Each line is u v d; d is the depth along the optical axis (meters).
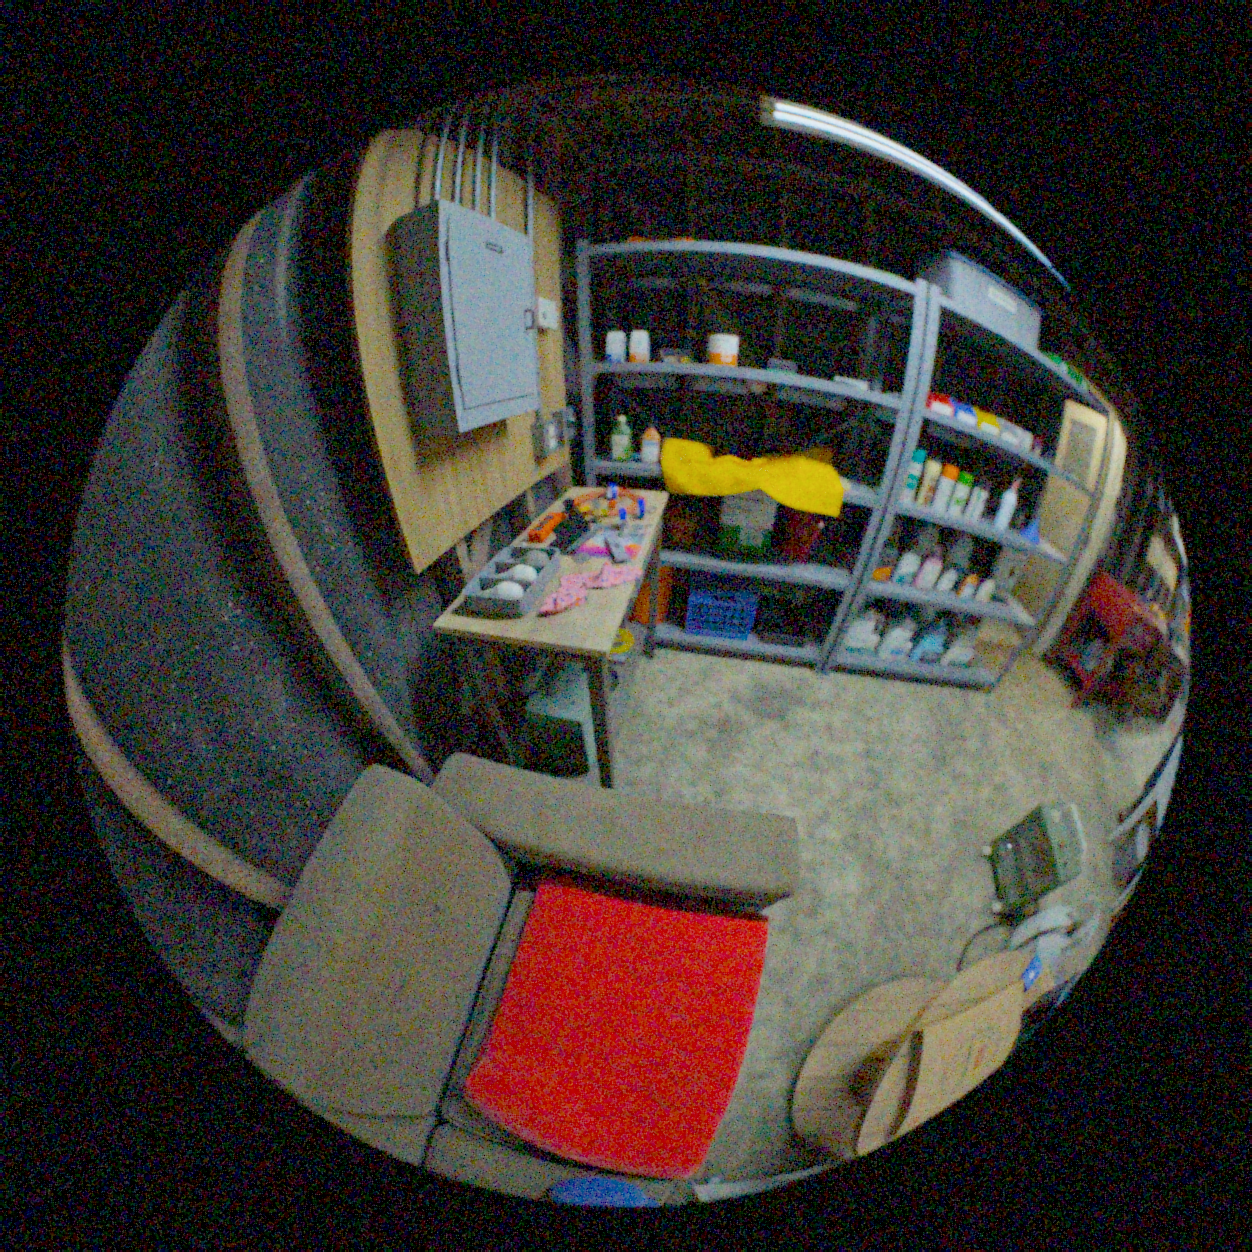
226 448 0.268
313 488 0.476
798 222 0.888
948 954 0.705
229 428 0.249
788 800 1.282
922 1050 0.273
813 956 0.834
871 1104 0.219
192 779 0.283
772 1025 0.682
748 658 1.902
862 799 1.250
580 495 1.333
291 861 0.454
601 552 0.971
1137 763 0.851
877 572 1.449
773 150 0.601
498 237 0.452
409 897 0.447
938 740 1.422
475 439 0.764
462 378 0.524
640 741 1.518
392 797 0.496
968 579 1.336
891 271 0.905
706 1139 0.242
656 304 1.322
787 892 0.573
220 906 0.267
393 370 0.472
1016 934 0.574
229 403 0.230
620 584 0.850
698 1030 0.441
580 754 1.108
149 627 0.221
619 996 0.508
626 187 0.914
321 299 0.330
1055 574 1.614
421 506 0.643
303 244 0.215
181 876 0.209
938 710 1.563
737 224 0.974
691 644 1.872
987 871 0.893
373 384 0.443
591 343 1.388
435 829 0.531
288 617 0.464
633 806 0.723
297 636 0.494
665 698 1.699
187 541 0.268
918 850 1.045
